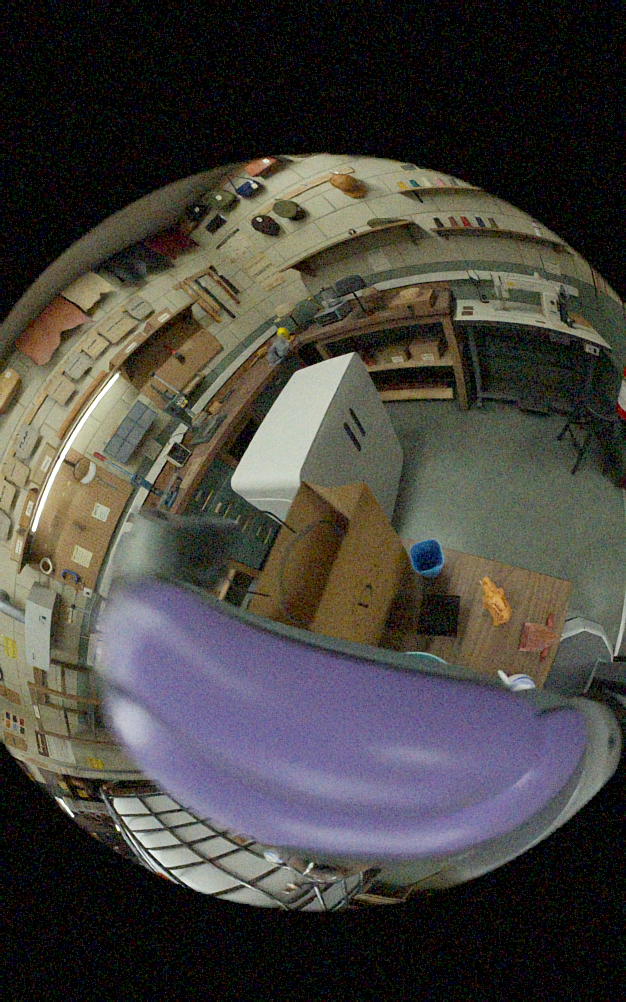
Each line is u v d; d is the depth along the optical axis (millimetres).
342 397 845
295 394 957
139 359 1031
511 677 282
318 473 770
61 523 911
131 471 1301
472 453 1305
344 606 317
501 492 1116
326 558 460
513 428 1182
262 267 1089
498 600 334
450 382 1584
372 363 1543
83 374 748
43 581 810
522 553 939
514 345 978
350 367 875
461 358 1137
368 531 338
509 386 1287
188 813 411
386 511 1335
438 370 1668
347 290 903
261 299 1487
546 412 967
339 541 489
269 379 1354
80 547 1055
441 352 1224
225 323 1427
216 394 1630
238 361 1653
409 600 499
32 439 573
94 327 615
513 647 332
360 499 304
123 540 1025
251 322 1603
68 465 881
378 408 1143
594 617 551
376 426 1132
